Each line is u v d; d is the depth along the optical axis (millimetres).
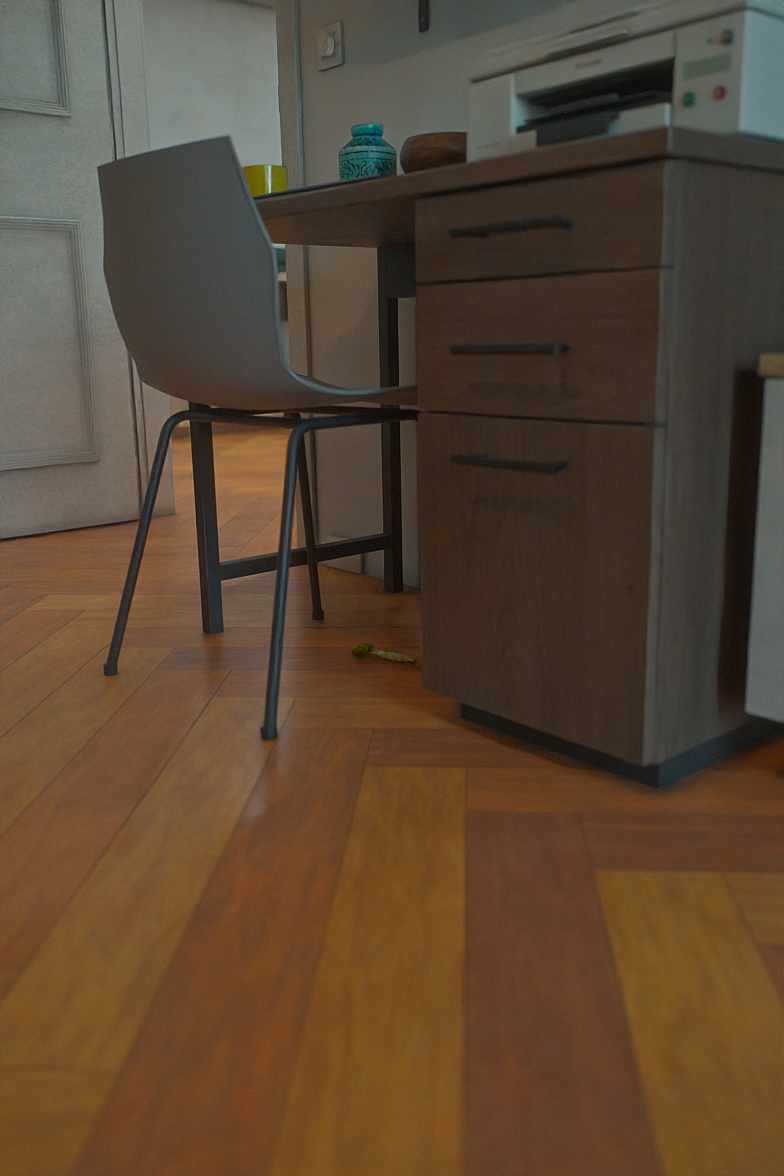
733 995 895
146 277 1538
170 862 1144
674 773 1312
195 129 6080
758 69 1147
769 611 1217
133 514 3251
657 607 1196
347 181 1534
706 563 1245
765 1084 790
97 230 3030
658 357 1123
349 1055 832
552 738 1416
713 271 1158
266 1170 719
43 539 3010
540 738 1433
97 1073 818
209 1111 775
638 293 1128
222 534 3024
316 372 2494
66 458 3067
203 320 1476
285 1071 816
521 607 1337
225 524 3183
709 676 1290
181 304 1495
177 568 2594
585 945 973
